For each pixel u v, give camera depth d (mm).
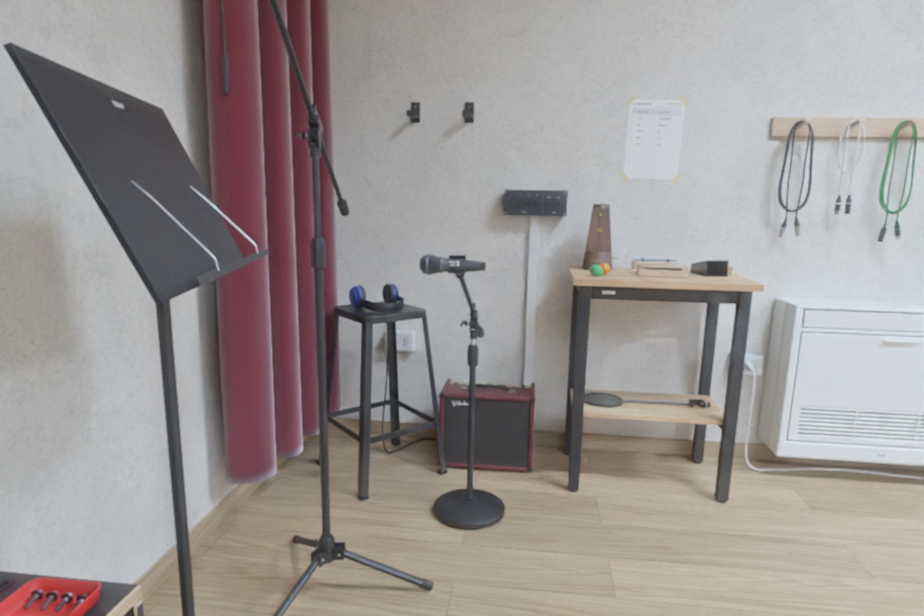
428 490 2163
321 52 2112
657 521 1981
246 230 1682
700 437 2407
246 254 1694
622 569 1714
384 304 2101
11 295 1117
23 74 669
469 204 2428
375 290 2547
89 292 1313
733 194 2301
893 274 2289
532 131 2344
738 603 1576
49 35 1177
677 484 2250
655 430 2521
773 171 2268
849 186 2247
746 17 2177
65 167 1231
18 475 1149
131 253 723
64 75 761
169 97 1565
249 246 1695
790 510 2072
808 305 2155
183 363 1680
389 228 2487
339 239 2522
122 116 897
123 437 1443
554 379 2530
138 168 864
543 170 2368
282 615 1416
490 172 2394
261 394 1796
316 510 2007
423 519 1964
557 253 2425
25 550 1173
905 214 2243
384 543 1821
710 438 2499
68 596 637
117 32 1364
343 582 1630
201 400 1780
